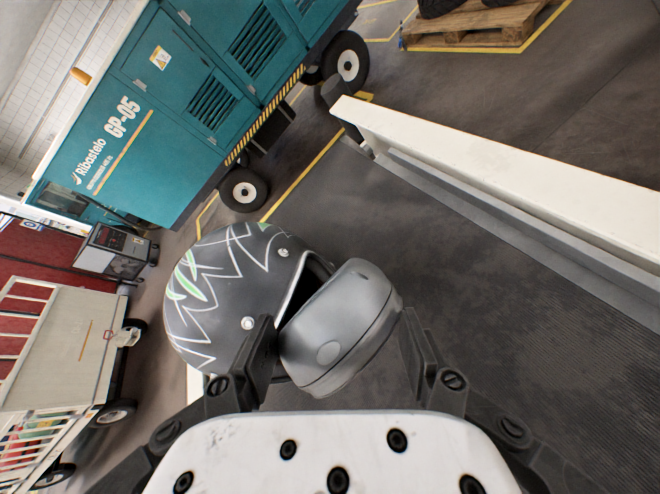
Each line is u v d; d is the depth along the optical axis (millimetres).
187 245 3792
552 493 67
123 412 2579
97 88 1611
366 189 526
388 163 549
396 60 2349
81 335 2419
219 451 64
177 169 2122
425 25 2042
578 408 230
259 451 63
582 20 1369
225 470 60
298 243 339
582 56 1287
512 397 260
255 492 56
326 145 2493
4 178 6214
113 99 1677
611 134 1072
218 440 67
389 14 2833
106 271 3938
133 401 2566
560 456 74
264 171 3166
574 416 229
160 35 1583
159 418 2310
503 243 324
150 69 1658
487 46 1718
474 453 60
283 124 2520
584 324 250
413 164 424
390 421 68
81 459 2973
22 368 1960
